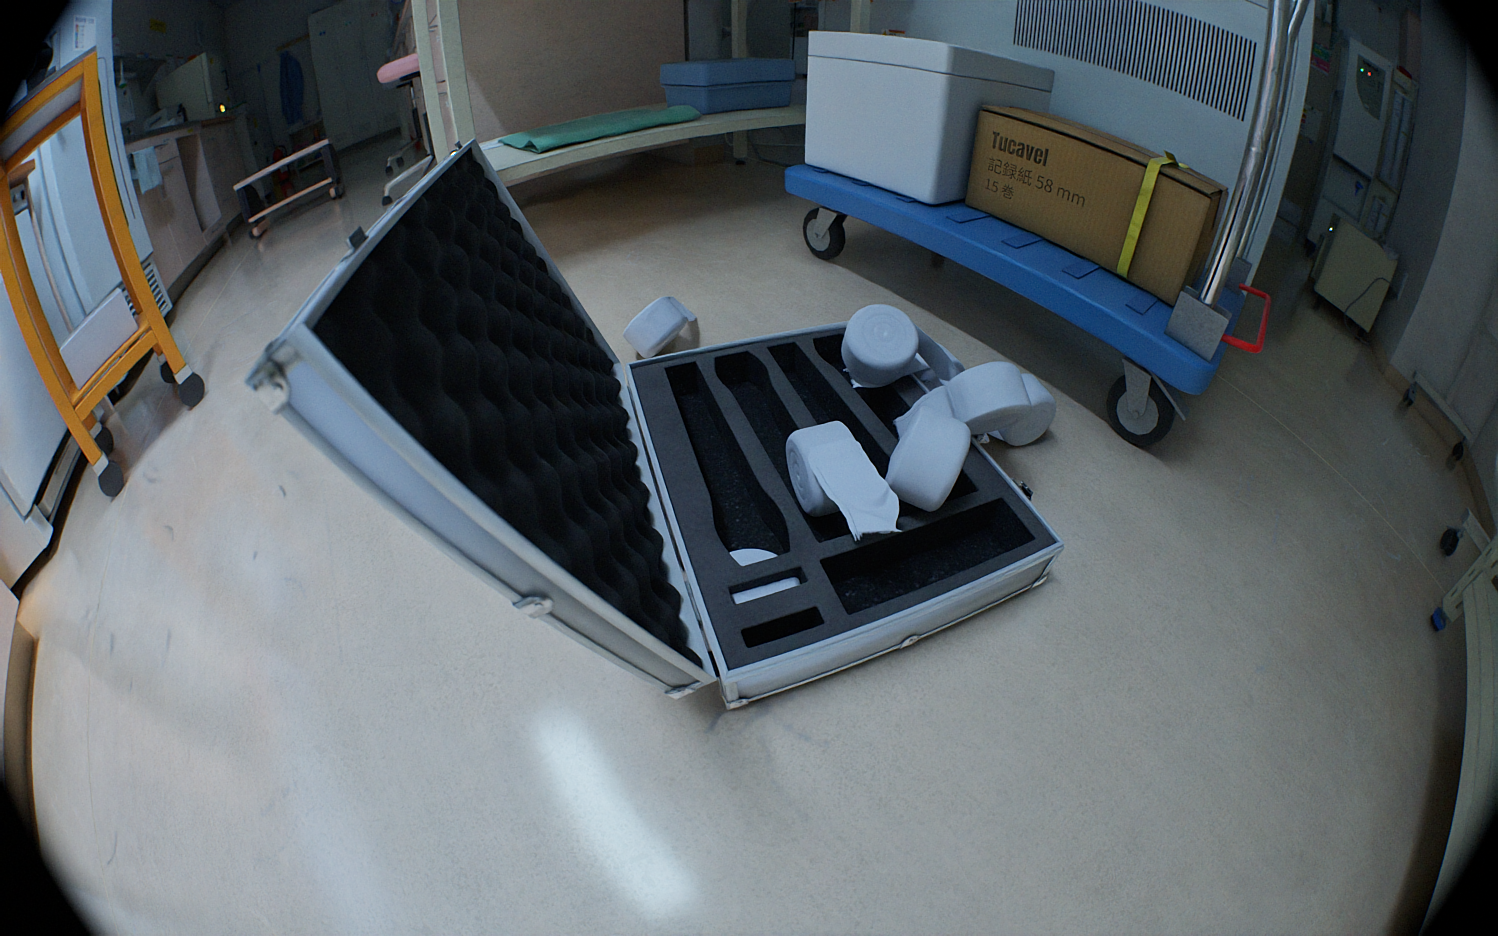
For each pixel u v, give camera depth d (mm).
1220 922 170
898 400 538
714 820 302
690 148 1391
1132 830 260
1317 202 1684
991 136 593
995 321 766
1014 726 341
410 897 226
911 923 241
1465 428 479
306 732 303
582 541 244
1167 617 393
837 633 339
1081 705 345
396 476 146
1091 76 717
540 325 354
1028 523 403
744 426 496
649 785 318
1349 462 537
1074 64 730
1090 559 449
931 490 373
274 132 3347
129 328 469
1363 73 824
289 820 239
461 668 373
